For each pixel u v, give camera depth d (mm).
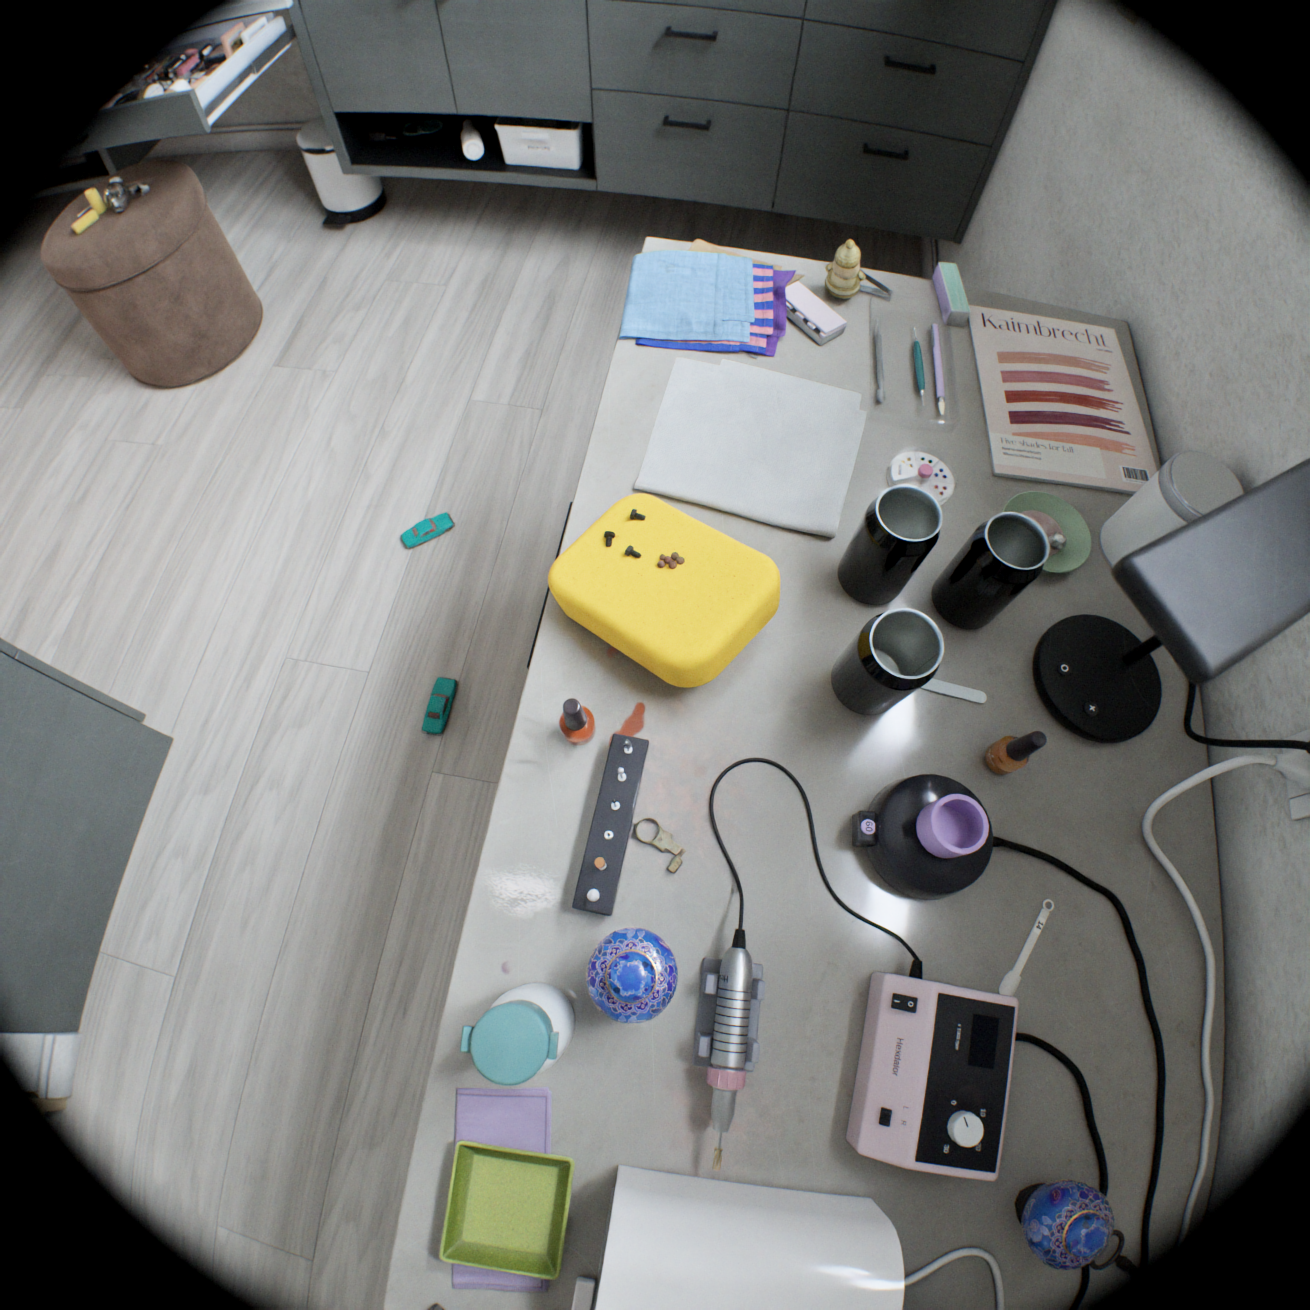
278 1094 1091
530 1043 403
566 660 630
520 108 1498
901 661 614
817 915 549
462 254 1929
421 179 2082
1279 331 567
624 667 629
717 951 536
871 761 601
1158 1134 476
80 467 1602
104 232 1330
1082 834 579
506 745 1357
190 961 1170
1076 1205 405
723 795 585
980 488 723
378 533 1542
